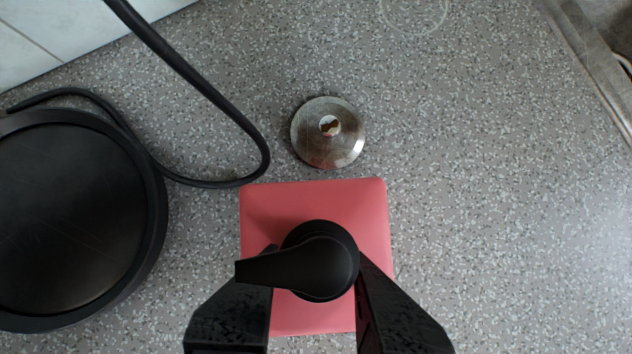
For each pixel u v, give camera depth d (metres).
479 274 0.297
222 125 0.306
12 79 0.293
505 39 0.325
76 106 0.303
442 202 0.304
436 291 0.294
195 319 0.111
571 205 0.307
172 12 0.315
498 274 0.297
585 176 0.311
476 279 0.296
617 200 0.309
